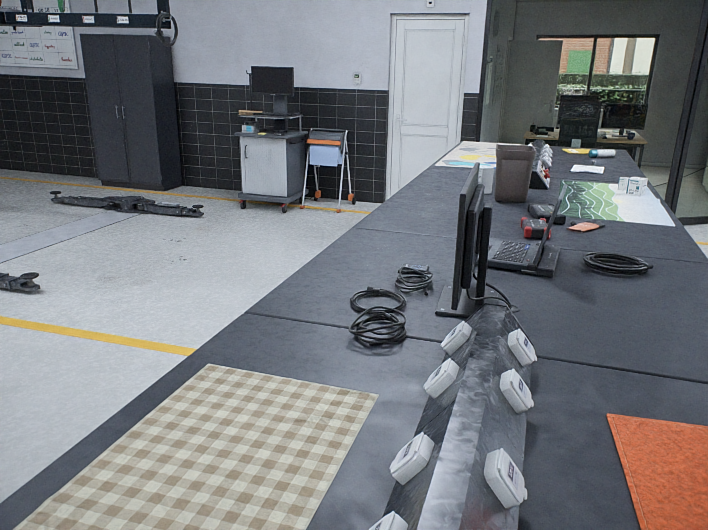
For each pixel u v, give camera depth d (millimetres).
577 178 4076
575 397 1401
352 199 7600
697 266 2334
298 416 1299
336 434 1240
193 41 7843
